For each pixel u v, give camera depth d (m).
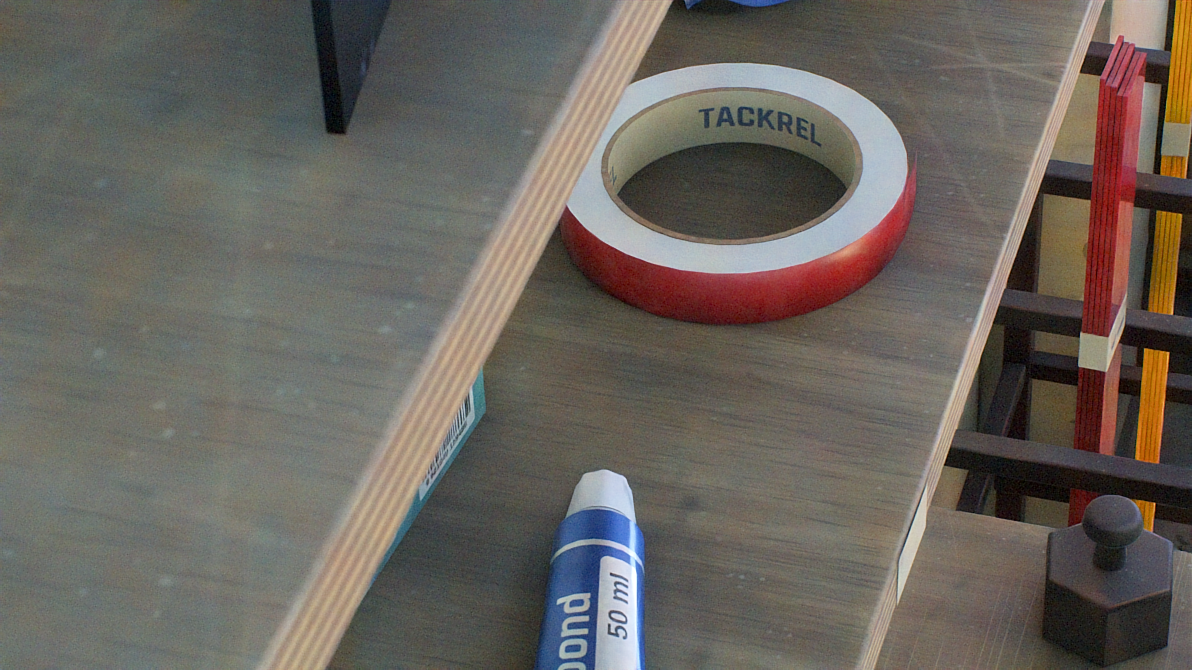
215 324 0.458
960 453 1.723
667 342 0.950
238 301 0.462
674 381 0.936
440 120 0.493
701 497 0.897
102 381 0.449
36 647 0.410
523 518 0.894
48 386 0.449
